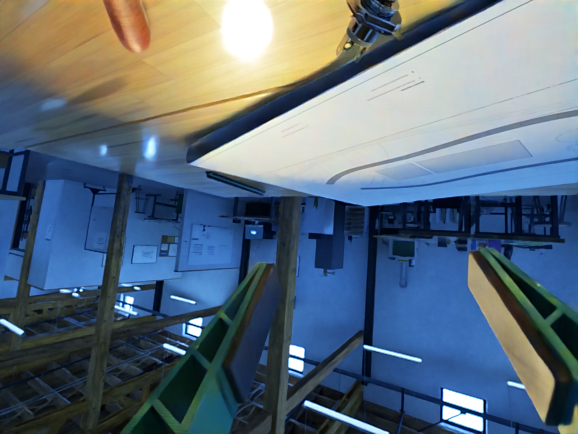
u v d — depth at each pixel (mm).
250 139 438
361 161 513
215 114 436
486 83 272
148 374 6926
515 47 224
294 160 526
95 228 8197
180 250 7618
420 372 6892
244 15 235
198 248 8145
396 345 7241
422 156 473
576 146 403
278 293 79
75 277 8199
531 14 193
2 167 4241
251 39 263
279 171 601
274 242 9500
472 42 222
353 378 7635
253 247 9890
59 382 8024
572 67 243
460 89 284
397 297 7399
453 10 210
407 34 238
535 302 52
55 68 340
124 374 8561
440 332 6812
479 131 372
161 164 802
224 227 8941
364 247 8015
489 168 516
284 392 3825
